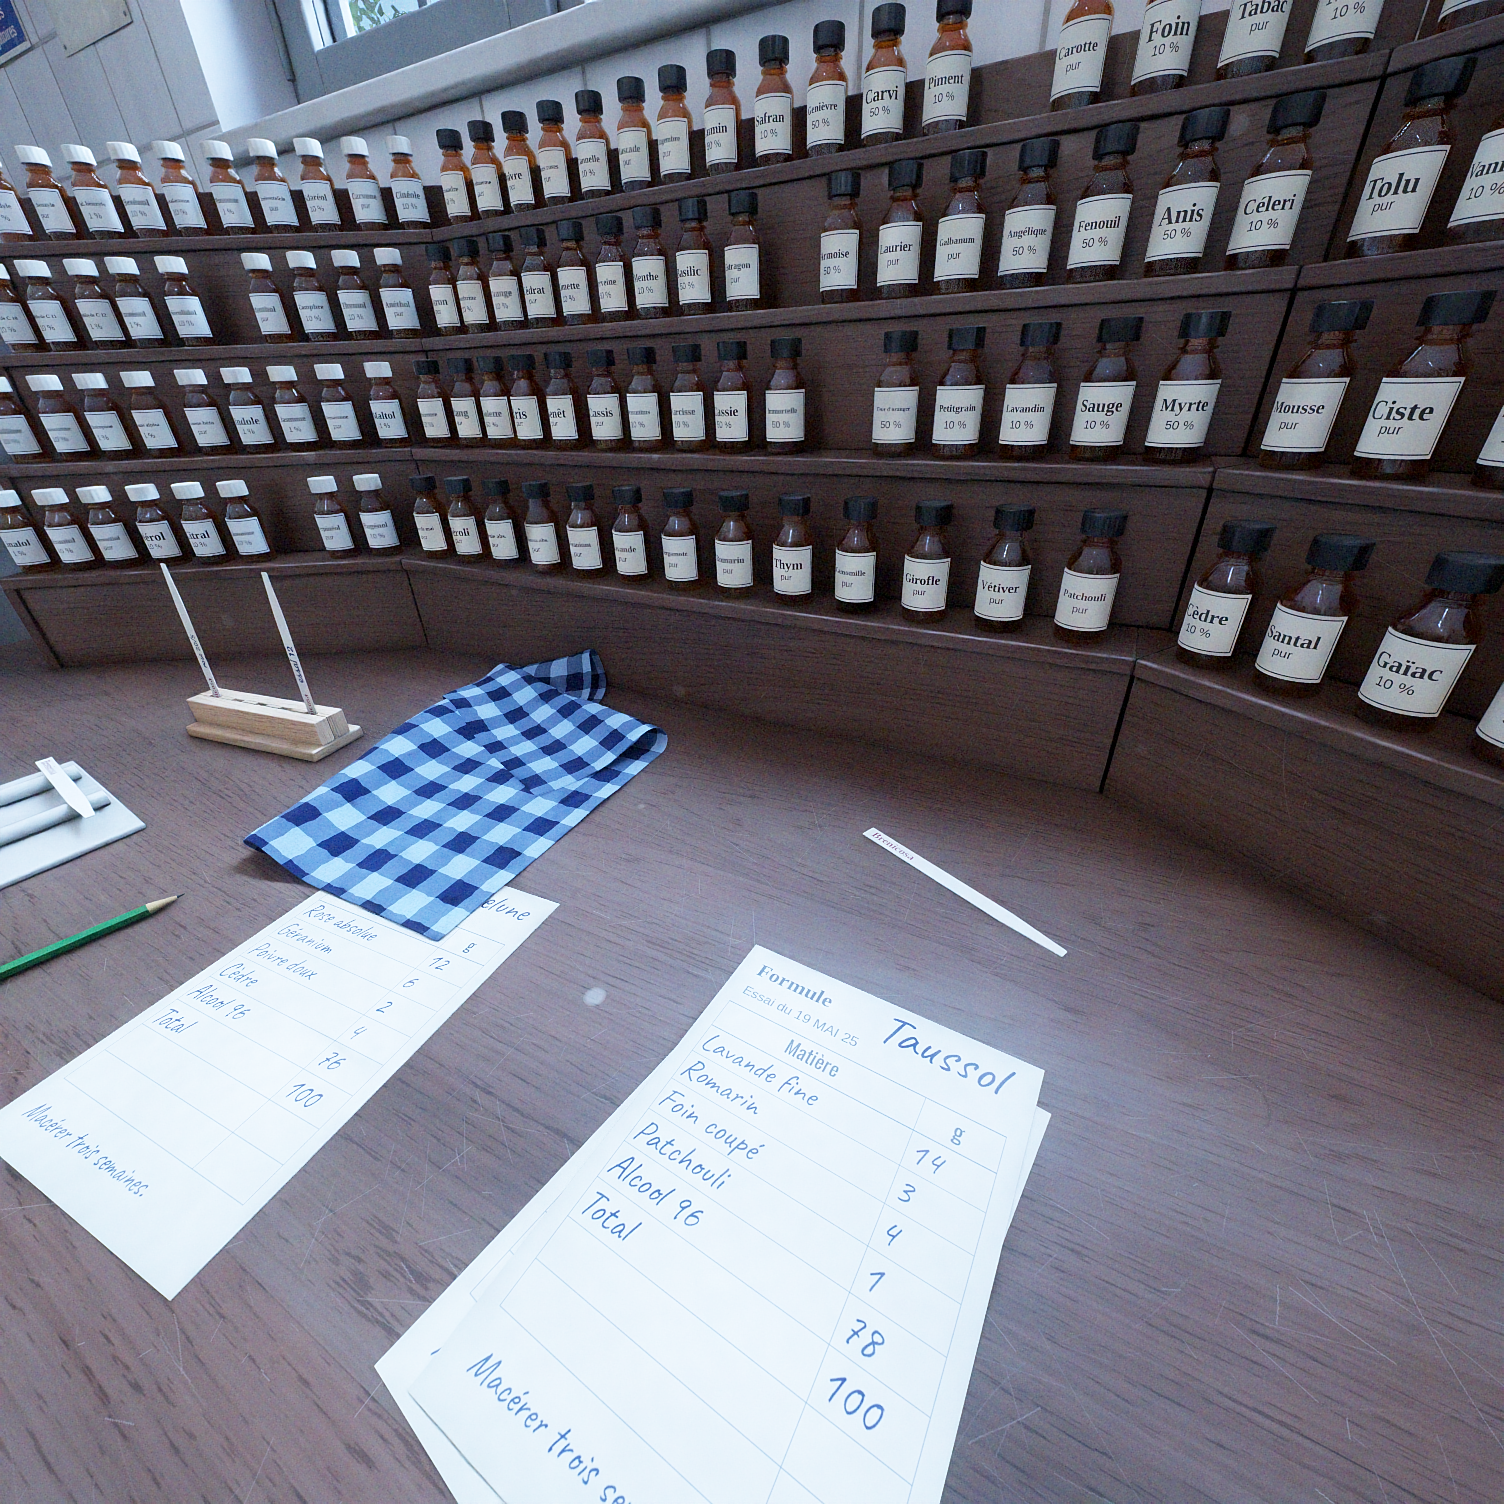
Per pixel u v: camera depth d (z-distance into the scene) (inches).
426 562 27.83
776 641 21.40
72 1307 8.93
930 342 19.76
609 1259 9.16
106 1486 7.46
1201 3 16.43
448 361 26.37
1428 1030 11.82
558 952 14.14
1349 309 13.68
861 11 21.70
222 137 35.44
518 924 14.87
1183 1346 8.18
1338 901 14.10
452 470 28.19
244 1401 8.04
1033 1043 11.87
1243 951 13.52
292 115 32.72
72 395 29.03
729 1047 11.96
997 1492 7.18
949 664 18.95
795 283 22.98
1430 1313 8.38
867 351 20.68
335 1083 11.64
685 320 22.80
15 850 17.69
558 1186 10.03
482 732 22.54
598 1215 9.64
